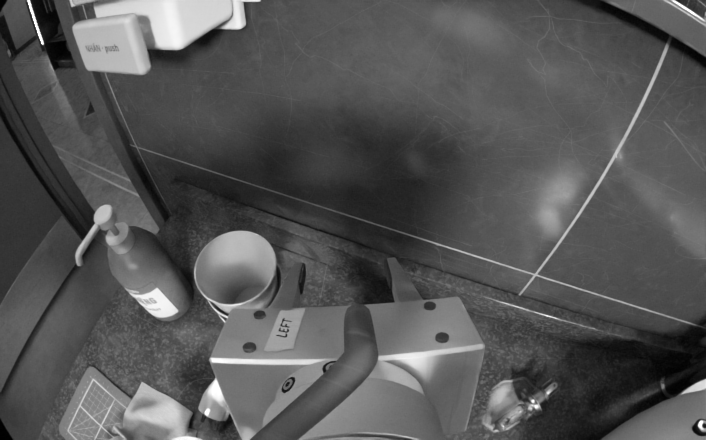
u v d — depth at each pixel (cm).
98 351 39.4
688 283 28.1
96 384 36.0
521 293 41.4
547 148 25.9
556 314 39.9
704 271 25.8
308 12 24.8
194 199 51.5
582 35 18.2
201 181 50.3
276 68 30.2
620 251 29.9
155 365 39.5
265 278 36.5
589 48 18.6
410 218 38.9
